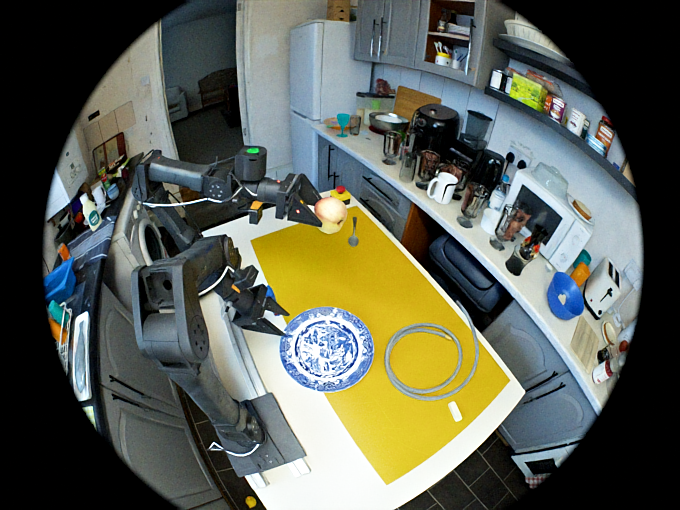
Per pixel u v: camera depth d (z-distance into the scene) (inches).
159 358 8.35
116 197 38.84
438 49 35.73
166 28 93.80
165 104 56.08
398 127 56.73
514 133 36.68
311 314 27.87
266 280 31.73
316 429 19.71
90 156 43.90
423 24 29.12
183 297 8.81
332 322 27.75
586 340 20.49
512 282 28.31
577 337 21.13
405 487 15.06
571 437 17.47
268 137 88.03
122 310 31.20
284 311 23.14
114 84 34.34
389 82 60.12
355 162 54.82
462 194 42.41
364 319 28.71
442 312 29.62
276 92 75.58
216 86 172.32
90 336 17.55
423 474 15.98
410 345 26.52
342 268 33.83
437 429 19.52
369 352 25.00
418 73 49.75
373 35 39.65
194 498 17.37
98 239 29.67
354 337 26.56
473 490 29.74
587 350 19.35
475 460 36.00
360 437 19.28
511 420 32.69
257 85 69.62
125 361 25.36
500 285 34.47
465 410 20.71
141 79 40.87
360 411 21.25
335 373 23.76
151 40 32.12
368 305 30.06
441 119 43.74
